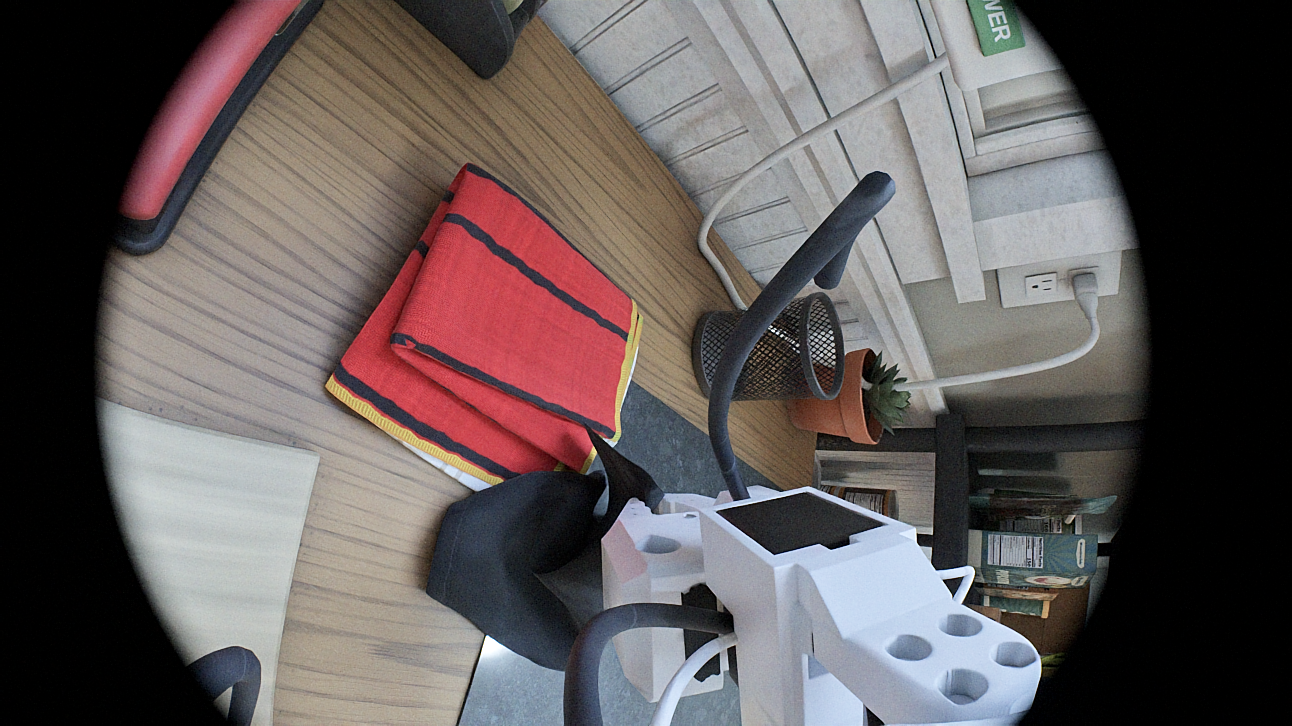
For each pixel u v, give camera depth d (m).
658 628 0.107
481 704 0.216
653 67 0.328
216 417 0.153
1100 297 0.383
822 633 0.069
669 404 0.354
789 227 0.434
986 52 0.145
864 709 0.064
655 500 0.197
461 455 0.217
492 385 0.207
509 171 0.261
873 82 0.284
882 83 0.282
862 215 0.057
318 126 0.186
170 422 0.133
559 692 0.252
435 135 0.228
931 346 0.544
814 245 0.064
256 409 0.164
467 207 0.203
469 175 0.207
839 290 0.495
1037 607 0.716
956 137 0.348
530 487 0.231
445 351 0.186
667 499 0.199
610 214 0.322
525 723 0.233
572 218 0.295
